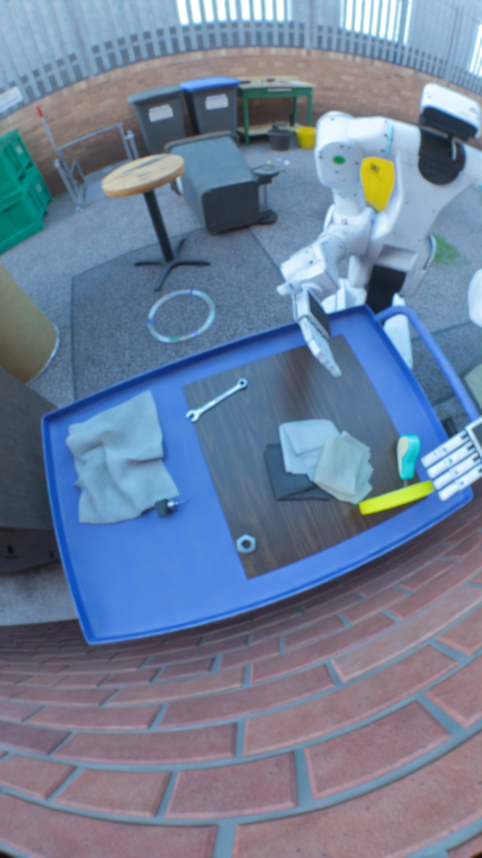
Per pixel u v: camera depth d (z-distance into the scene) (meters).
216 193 1.619
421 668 0.183
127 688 0.325
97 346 1.684
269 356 0.621
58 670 0.422
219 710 0.234
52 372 1.648
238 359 0.624
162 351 1.628
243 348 0.632
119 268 1.944
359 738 0.129
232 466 0.544
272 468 0.516
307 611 0.508
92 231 2.217
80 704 0.269
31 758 0.118
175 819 0.072
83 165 2.567
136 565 0.488
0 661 0.457
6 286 1.178
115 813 0.071
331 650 0.307
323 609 0.476
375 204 2.068
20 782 0.074
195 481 0.539
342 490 0.487
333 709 0.181
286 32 1.433
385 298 0.850
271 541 0.492
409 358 1.098
